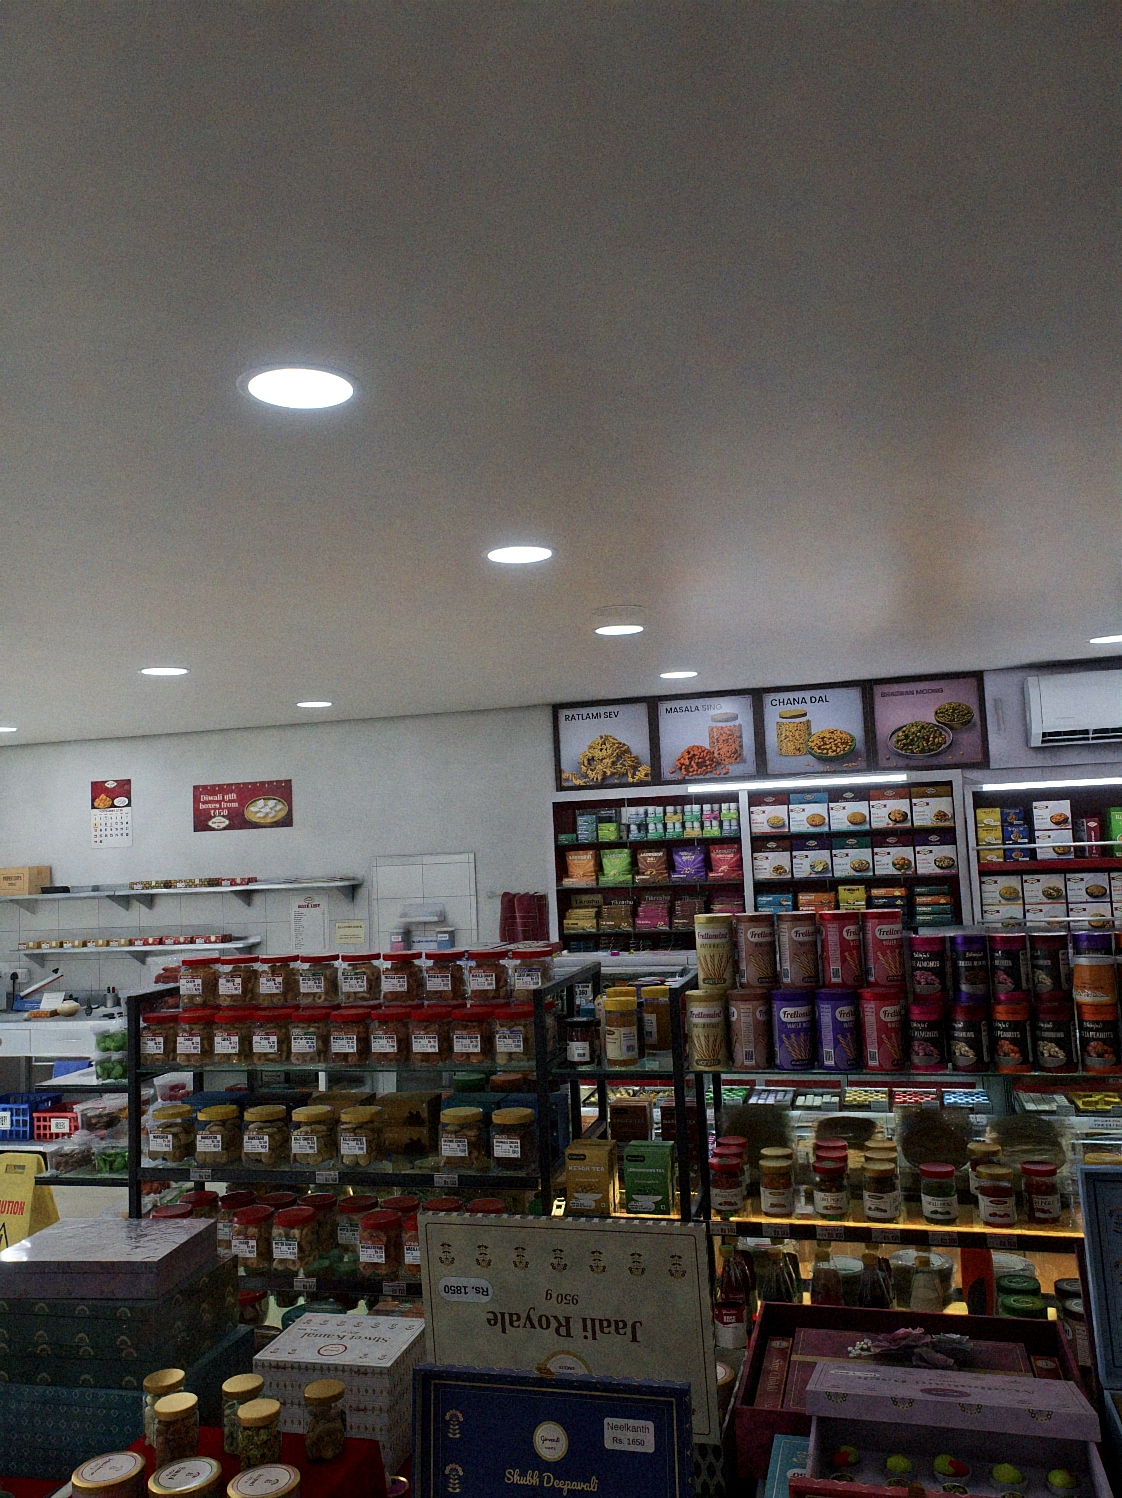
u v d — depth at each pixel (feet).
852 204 5.297
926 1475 5.143
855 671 20.652
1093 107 4.696
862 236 5.582
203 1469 5.778
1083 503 10.442
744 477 9.192
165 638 14.732
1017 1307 8.942
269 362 6.677
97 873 25.791
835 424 8.104
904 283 6.080
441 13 3.989
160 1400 6.114
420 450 8.234
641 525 10.443
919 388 7.525
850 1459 5.187
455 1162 10.111
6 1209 16.188
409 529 10.234
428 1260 6.241
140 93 4.337
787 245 5.628
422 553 11.077
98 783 25.918
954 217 5.458
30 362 6.565
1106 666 20.768
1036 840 19.764
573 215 5.270
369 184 4.962
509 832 23.444
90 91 4.319
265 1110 10.718
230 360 6.631
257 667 17.274
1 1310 7.165
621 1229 5.952
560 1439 4.978
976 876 19.849
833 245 5.652
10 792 26.493
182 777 25.413
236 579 11.790
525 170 4.909
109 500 9.075
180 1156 10.827
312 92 4.363
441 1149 10.154
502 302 6.068
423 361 6.749
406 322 6.247
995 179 5.163
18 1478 7.030
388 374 6.910
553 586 12.741
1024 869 19.673
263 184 4.933
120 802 25.747
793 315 6.381
